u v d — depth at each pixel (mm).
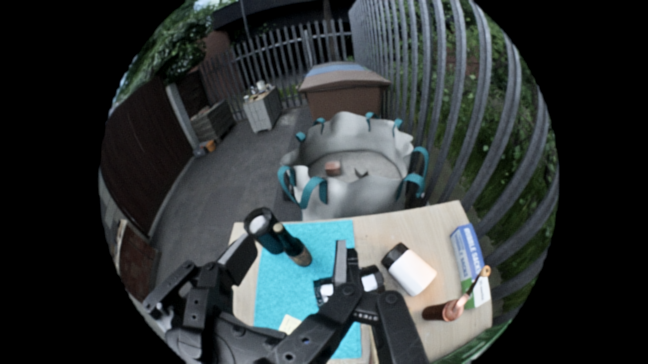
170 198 2041
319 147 1393
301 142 1127
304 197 743
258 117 2720
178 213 1755
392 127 1113
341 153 1475
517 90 167
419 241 500
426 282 326
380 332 51
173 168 2295
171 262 1187
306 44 2530
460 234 412
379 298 55
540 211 139
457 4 161
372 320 54
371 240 539
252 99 2572
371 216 606
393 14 718
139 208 1329
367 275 368
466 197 575
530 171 194
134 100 946
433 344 230
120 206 849
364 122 1208
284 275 479
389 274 444
